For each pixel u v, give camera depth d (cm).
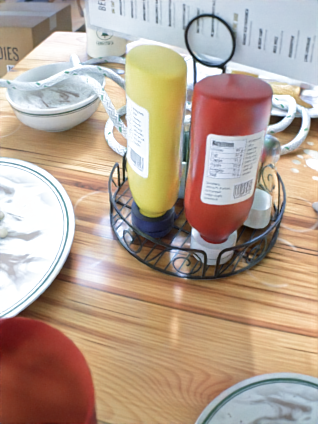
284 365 38.0
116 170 57.3
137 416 34.5
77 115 59.4
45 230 46.9
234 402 33.8
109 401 35.4
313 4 31.1
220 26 36.6
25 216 49.6
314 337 40.1
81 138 62.3
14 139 62.1
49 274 42.0
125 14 41.2
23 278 42.2
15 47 174.1
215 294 43.8
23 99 65.4
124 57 82.5
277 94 70.7
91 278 44.8
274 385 34.8
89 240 48.5
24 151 60.0
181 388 36.5
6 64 181.5
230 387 34.5
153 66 35.4
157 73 34.6
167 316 41.8
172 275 44.8
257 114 34.2
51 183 51.6
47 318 41.1
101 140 62.0
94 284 44.3
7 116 66.8
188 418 34.5
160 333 40.4
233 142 35.4
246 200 40.6
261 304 42.9
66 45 87.2
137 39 82.4
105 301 42.8
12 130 63.9
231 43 37.3
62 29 189.2
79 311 41.9
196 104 34.5
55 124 59.1
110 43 79.5
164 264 46.4
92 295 43.3
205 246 44.2
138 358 38.5
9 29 169.0
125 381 36.8
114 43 79.8
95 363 38.0
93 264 46.1
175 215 49.8
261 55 36.6
